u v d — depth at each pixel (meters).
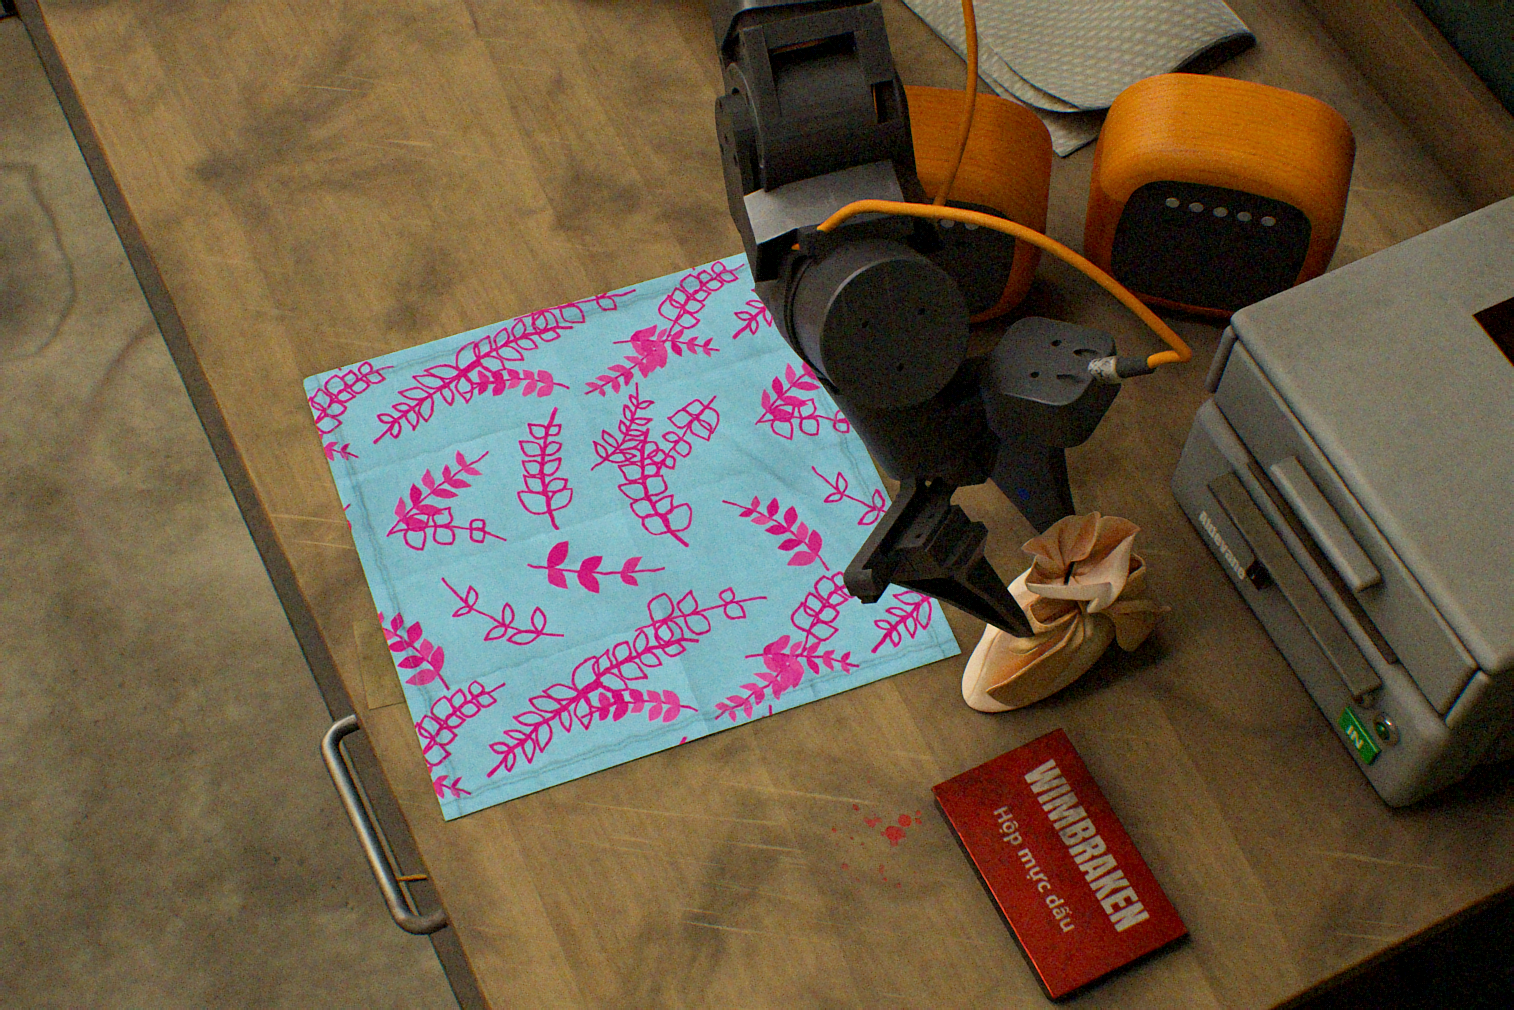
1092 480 1.145
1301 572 1.025
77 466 2.087
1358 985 1.655
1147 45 1.273
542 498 1.129
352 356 1.171
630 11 1.301
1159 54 1.271
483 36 1.288
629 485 1.134
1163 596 1.111
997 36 1.292
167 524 2.058
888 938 1.016
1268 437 1.013
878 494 1.136
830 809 1.048
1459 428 0.973
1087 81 1.268
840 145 0.906
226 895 1.876
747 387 1.167
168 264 1.199
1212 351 1.188
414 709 1.066
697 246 1.215
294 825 1.910
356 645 1.085
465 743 1.059
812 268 0.898
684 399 1.162
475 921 1.015
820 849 1.037
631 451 1.145
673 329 1.185
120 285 2.194
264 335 1.177
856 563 0.951
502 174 1.236
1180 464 1.105
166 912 1.867
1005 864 1.021
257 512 1.836
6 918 1.860
